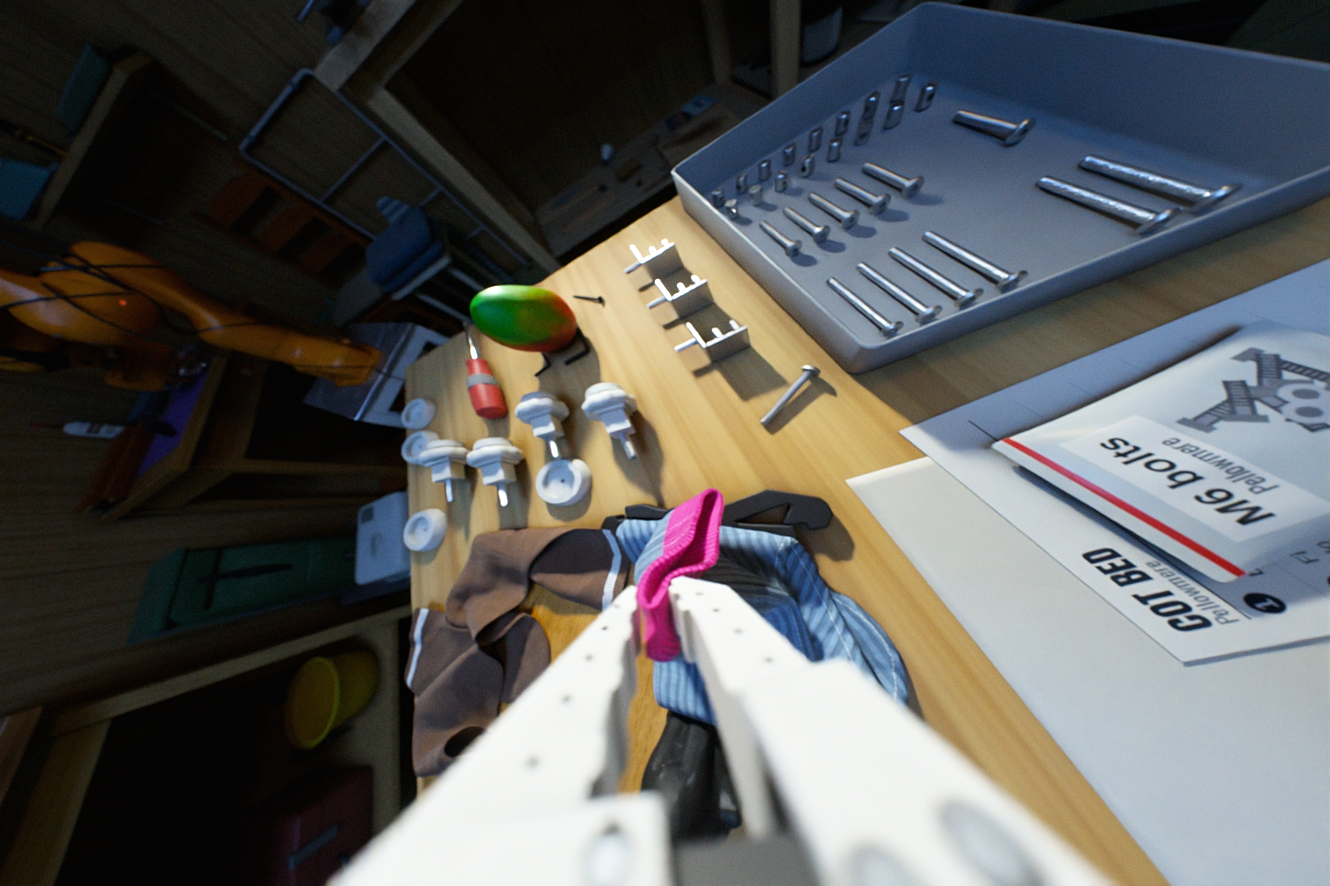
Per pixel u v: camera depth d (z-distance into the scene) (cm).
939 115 20.6
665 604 8.4
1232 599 10.7
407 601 130.2
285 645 72.5
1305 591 10.2
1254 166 13.3
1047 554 12.8
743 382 20.7
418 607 26.5
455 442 28.1
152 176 104.7
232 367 97.1
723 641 5.9
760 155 25.4
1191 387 11.6
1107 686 11.2
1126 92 15.0
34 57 80.0
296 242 134.0
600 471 23.2
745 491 18.5
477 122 114.4
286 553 100.8
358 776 75.7
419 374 38.9
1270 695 9.9
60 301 47.6
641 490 21.3
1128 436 11.8
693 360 22.9
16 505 81.6
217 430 86.4
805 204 22.7
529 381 29.8
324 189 120.2
